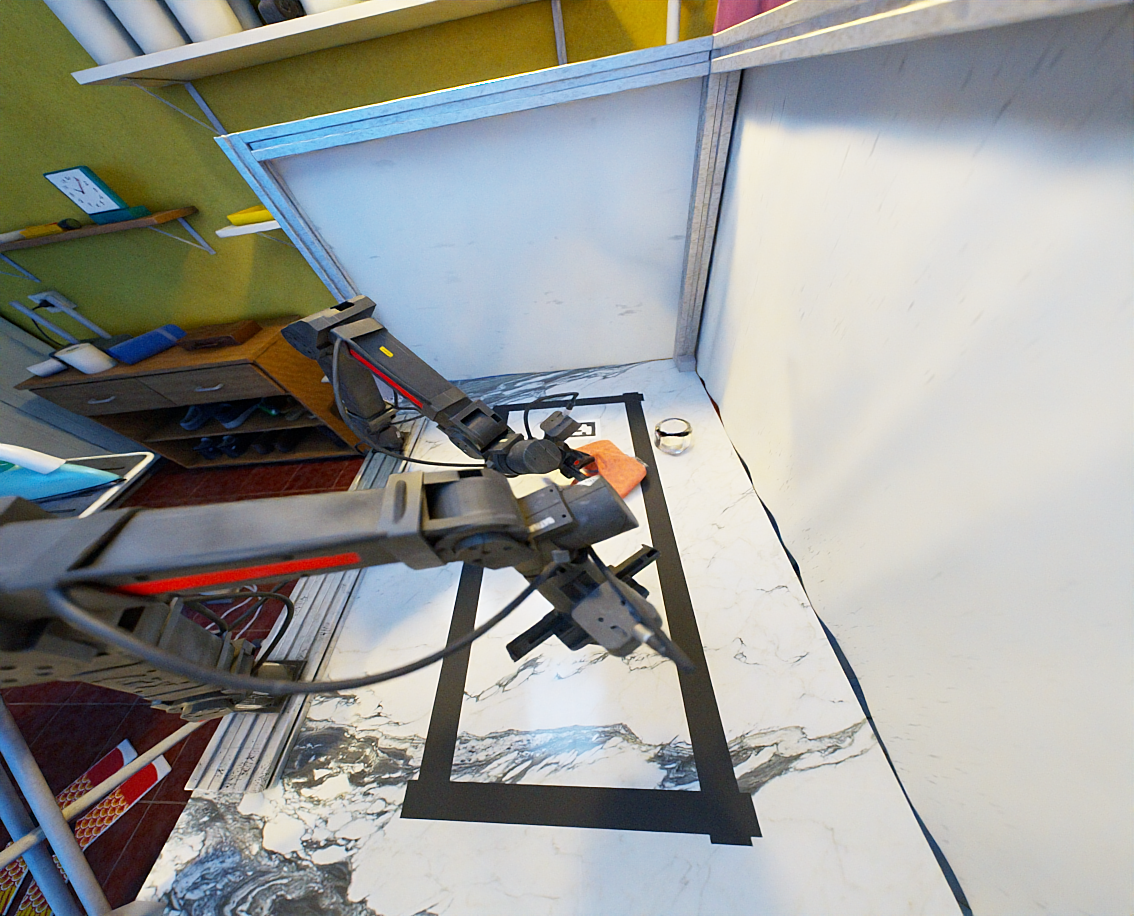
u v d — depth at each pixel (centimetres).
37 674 21.0
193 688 34.0
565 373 99.2
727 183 61.0
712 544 57.4
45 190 118.8
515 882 35.2
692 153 60.6
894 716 36.7
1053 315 20.1
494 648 50.8
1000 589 24.8
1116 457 18.0
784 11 32.3
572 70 49.9
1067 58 18.1
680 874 34.1
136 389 143.8
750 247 54.9
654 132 58.3
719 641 47.5
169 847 40.5
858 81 30.9
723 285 67.9
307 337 45.1
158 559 18.5
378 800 40.9
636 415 82.4
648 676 45.8
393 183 64.5
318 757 44.6
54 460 63.9
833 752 38.6
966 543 26.3
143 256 136.7
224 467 202.9
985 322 23.5
